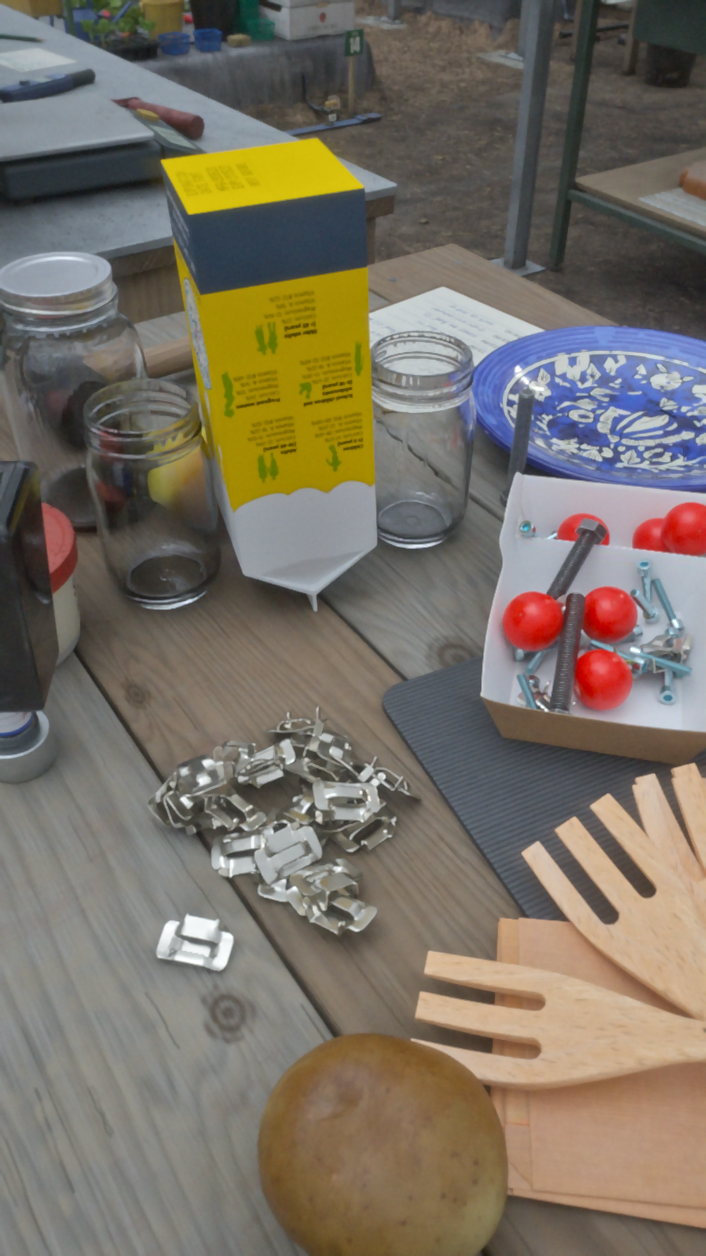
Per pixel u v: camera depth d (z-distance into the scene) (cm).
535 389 84.7
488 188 375.3
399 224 346.5
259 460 56.8
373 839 51.7
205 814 52.4
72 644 62.4
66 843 51.7
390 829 51.7
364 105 448.5
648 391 85.8
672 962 43.3
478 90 484.4
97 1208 38.6
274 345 52.5
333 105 437.4
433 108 461.7
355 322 53.0
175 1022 44.4
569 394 85.4
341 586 67.7
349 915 48.5
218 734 57.4
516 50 551.4
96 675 61.3
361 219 49.5
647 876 46.5
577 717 52.5
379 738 57.2
